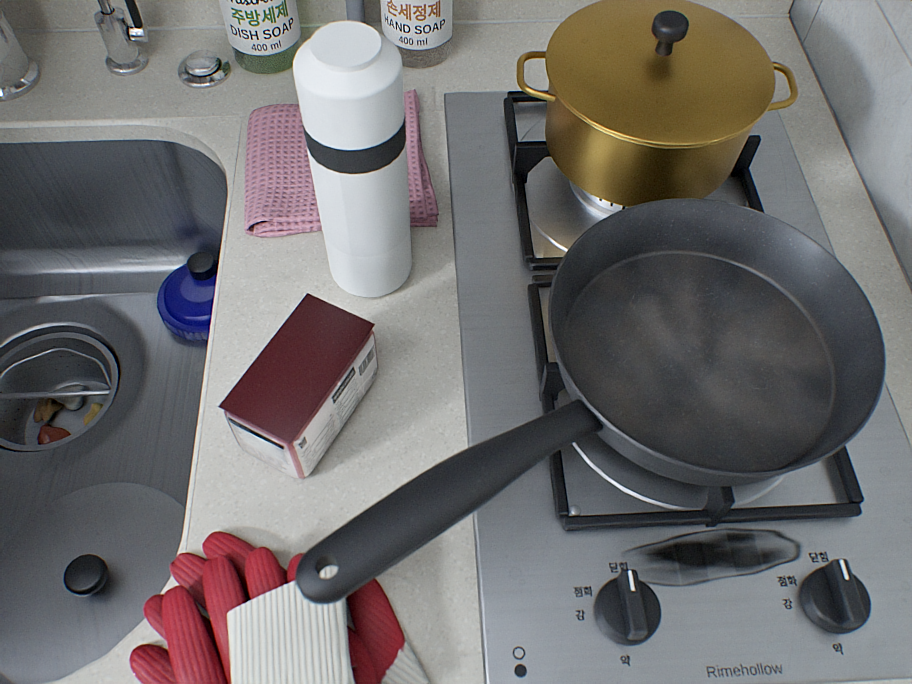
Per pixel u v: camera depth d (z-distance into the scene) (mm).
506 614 477
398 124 484
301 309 525
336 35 455
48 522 698
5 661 637
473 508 403
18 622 652
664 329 533
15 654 639
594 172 581
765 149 692
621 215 536
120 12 708
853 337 505
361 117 457
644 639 461
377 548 382
